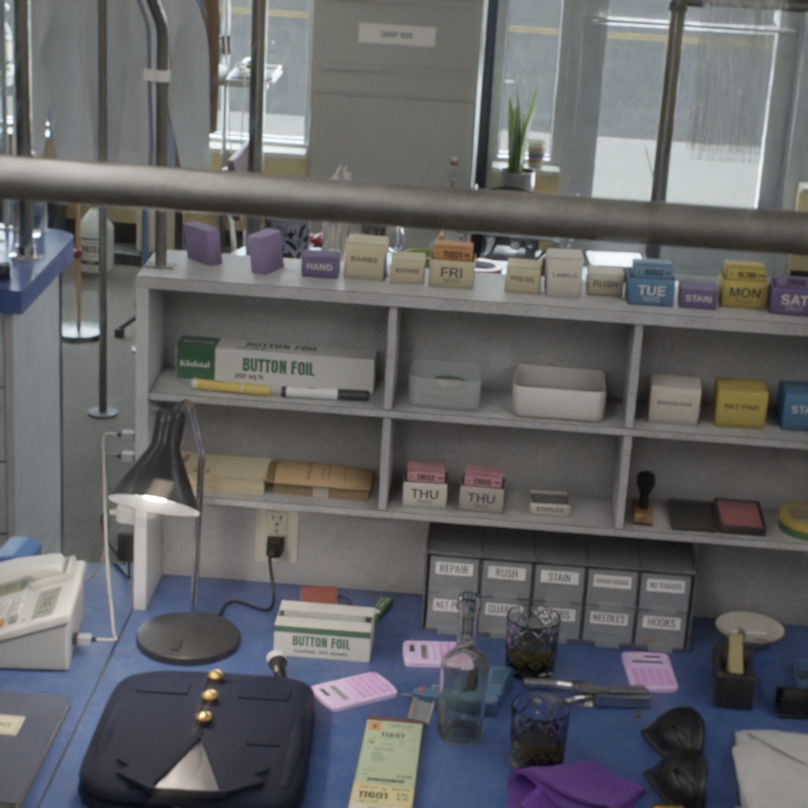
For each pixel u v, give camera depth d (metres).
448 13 7.288
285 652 2.860
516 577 2.917
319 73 7.401
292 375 2.911
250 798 2.408
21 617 2.771
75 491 5.623
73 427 6.125
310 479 2.925
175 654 2.812
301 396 2.868
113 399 6.396
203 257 2.871
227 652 2.839
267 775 2.453
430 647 2.893
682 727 2.618
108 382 6.556
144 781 2.413
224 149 8.003
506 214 1.138
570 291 2.808
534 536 2.991
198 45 5.951
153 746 2.495
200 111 6.023
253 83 4.444
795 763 2.614
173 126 6.029
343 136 7.461
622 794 2.503
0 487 4.566
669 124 4.408
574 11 7.862
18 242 4.623
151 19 5.921
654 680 2.829
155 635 2.856
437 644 2.903
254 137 4.486
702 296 2.785
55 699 2.664
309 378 2.911
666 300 2.790
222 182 1.147
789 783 2.557
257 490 2.928
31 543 3.038
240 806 2.400
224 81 7.745
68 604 2.766
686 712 2.638
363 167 7.497
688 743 2.602
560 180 8.105
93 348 6.898
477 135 7.962
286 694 2.654
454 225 1.144
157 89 2.755
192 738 2.520
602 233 1.138
